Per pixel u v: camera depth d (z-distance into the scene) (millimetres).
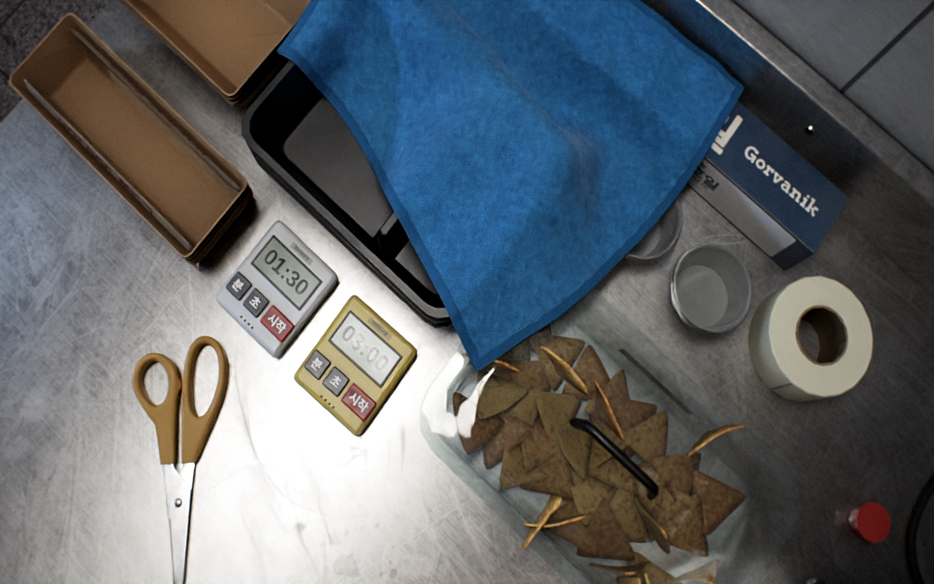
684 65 620
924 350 638
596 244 601
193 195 625
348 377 605
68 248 636
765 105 625
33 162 650
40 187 646
